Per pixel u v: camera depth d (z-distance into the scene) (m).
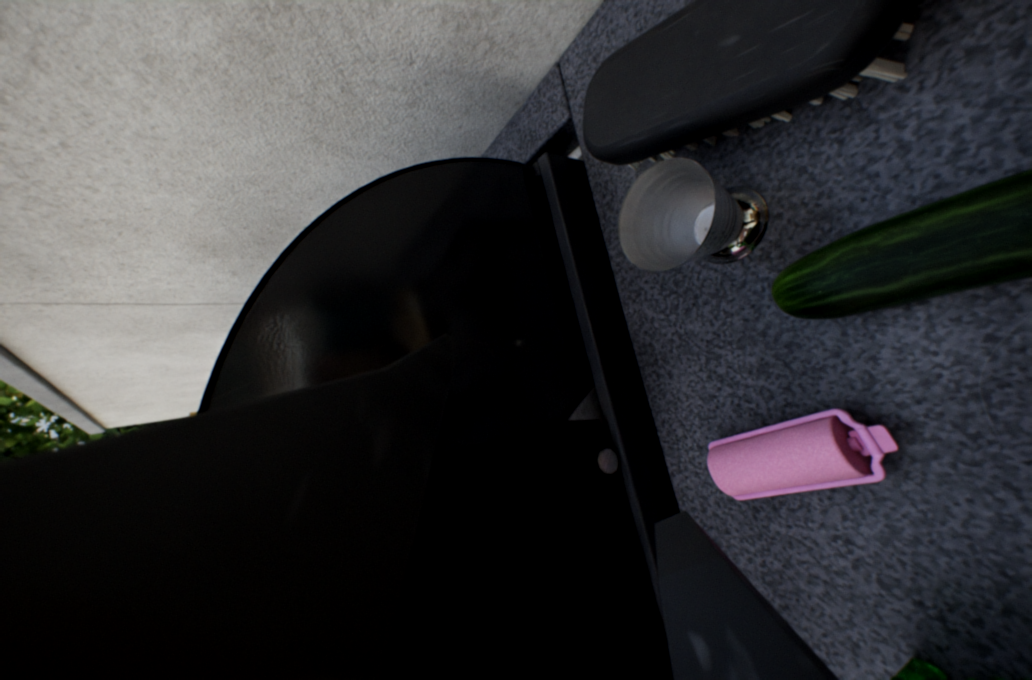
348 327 0.241
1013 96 0.191
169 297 0.657
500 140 0.443
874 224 0.200
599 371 0.325
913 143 0.211
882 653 0.240
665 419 0.321
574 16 0.344
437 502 0.234
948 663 0.223
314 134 0.399
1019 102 0.190
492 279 0.307
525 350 0.308
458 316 0.283
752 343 0.269
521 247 0.331
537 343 0.316
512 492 0.262
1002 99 0.193
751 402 0.273
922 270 0.184
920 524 0.221
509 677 0.234
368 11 0.305
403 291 0.265
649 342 0.326
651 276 0.319
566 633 0.259
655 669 0.290
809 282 0.214
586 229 0.354
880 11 0.180
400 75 0.357
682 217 0.272
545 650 0.249
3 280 0.543
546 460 0.282
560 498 0.281
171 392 1.226
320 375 0.227
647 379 0.330
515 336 0.306
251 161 0.416
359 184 0.481
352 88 0.360
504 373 0.293
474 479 0.250
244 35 0.306
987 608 0.210
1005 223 0.168
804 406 0.251
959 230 0.175
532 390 0.303
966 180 0.200
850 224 0.229
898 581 0.230
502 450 0.265
